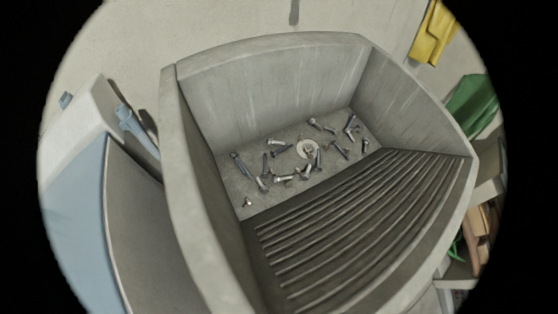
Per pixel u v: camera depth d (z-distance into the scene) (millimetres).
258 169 492
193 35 258
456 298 451
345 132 539
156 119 389
